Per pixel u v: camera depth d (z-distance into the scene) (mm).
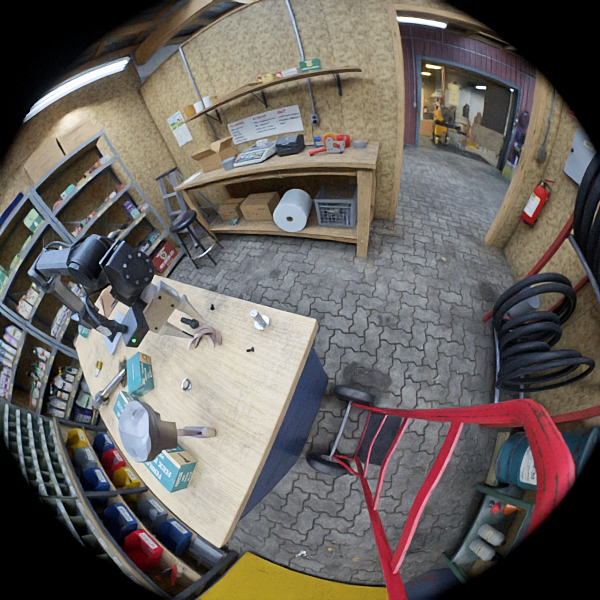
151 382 356
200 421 302
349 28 371
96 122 654
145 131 1300
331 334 1314
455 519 373
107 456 749
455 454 671
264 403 309
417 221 1782
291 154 1197
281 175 1229
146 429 145
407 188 2201
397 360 1115
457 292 1255
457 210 1799
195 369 368
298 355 348
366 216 1255
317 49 598
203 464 250
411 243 1624
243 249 2032
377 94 829
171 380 361
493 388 797
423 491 149
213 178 1320
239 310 432
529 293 531
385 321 1279
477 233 1539
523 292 569
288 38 526
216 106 1088
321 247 1800
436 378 980
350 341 1258
